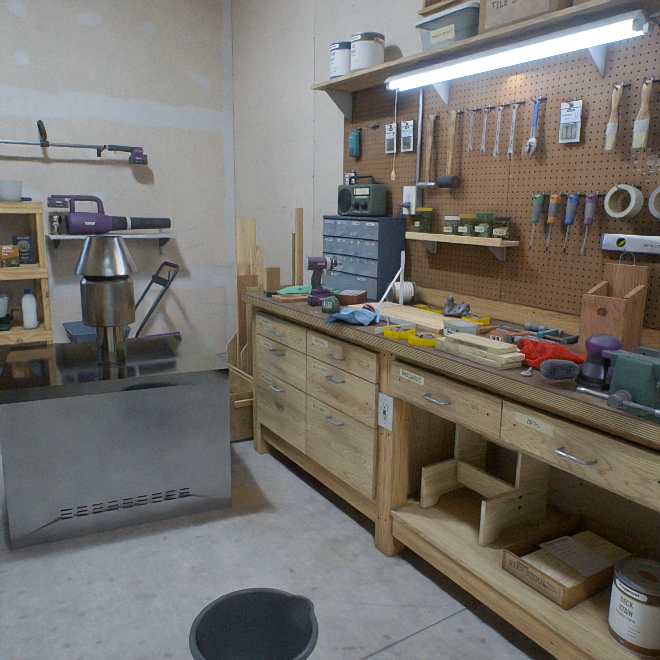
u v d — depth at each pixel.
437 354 1.938
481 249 2.579
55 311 4.201
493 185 2.489
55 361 2.668
